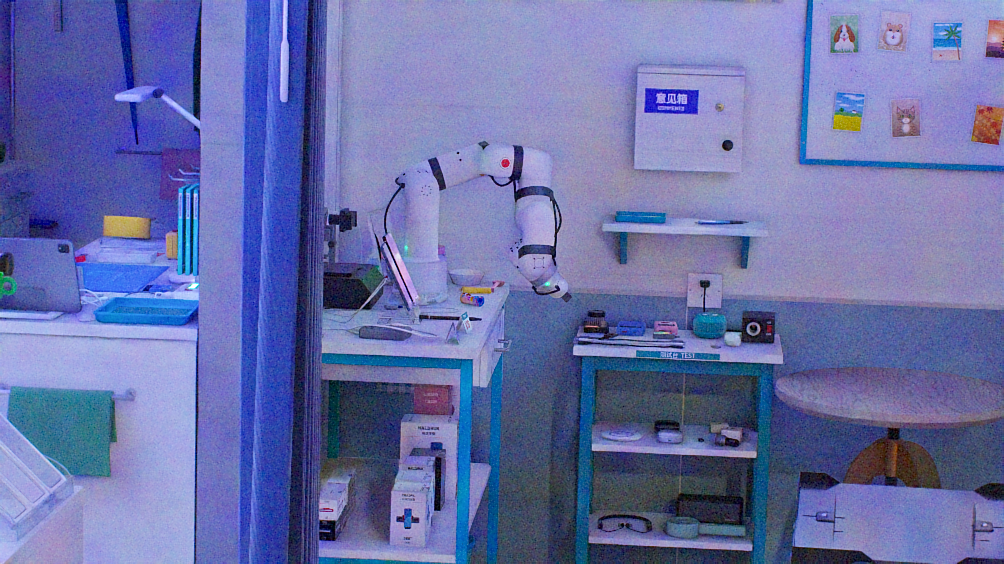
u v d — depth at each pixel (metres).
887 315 6.249
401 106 6.267
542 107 6.239
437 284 5.899
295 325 4.880
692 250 6.264
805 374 5.987
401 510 5.357
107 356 5.093
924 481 5.899
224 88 4.980
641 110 6.091
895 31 6.128
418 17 6.230
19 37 9.515
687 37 6.185
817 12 6.141
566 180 6.262
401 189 5.951
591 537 6.084
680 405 6.325
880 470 5.847
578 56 6.213
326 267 5.735
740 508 6.216
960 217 6.199
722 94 6.070
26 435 5.069
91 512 5.146
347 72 6.265
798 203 6.225
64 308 5.137
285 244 4.861
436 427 5.762
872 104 6.164
